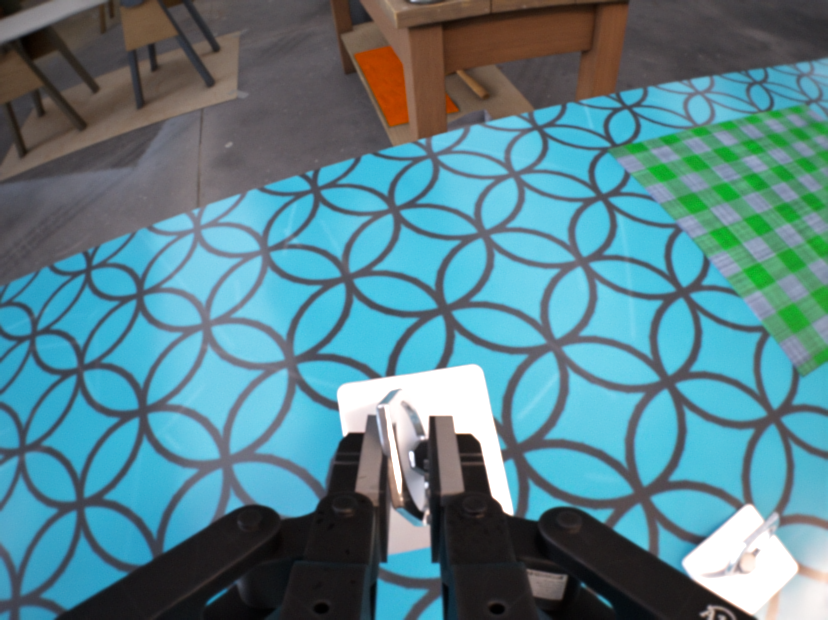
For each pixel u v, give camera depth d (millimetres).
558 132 452
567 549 86
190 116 2301
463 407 163
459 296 345
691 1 2874
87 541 254
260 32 2867
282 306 353
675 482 254
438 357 318
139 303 366
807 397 272
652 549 234
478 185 413
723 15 2735
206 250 394
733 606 67
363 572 75
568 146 438
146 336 346
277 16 3013
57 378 329
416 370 313
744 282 329
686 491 250
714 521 237
